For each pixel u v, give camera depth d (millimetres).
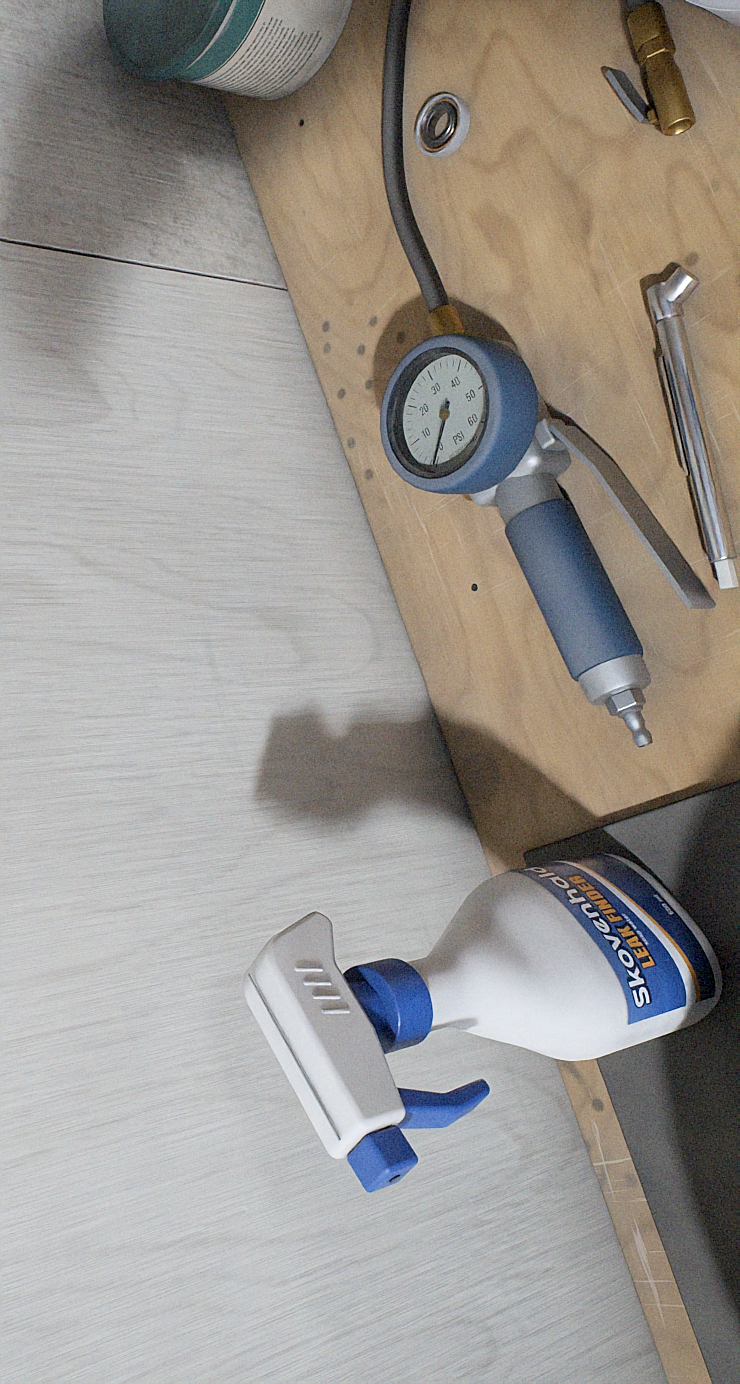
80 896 522
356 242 718
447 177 662
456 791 664
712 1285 544
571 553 572
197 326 713
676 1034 556
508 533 596
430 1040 585
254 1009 460
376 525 709
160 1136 496
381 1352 506
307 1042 435
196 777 579
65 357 649
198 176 774
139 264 714
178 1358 463
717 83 539
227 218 771
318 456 721
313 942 469
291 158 761
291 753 615
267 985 454
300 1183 519
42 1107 476
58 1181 467
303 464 711
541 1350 546
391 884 613
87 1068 492
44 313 654
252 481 683
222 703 606
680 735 559
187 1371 462
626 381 577
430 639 677
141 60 732
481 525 648
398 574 696
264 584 655
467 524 655
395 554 697
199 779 579
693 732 553
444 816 652
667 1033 534
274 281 769
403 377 616
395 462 620
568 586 568
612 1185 591
